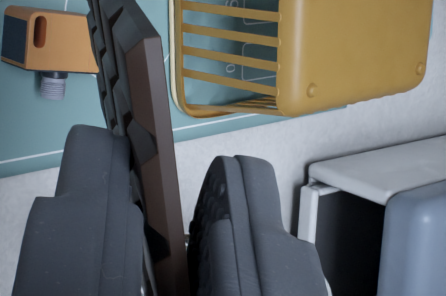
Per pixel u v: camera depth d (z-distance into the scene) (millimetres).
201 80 428
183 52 404
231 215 123
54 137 377
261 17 362
